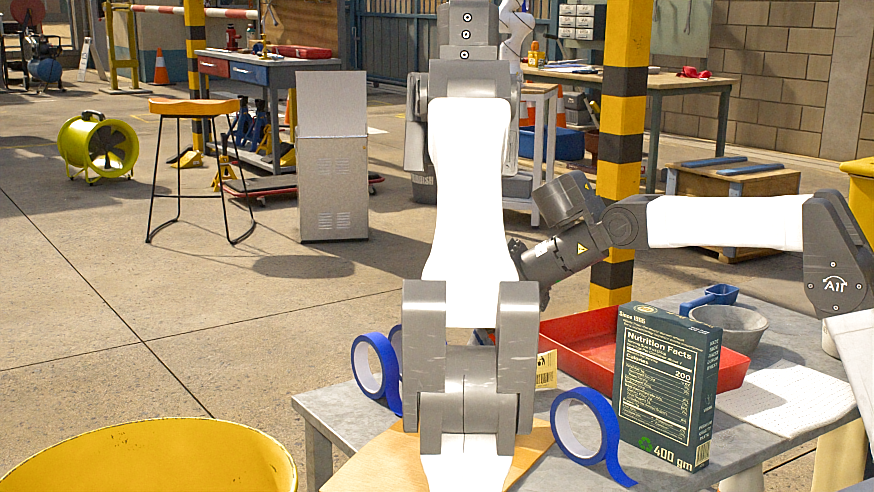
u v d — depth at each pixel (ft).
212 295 11.863
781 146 23.505
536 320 1.844
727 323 5.134
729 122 24.770
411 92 2.960
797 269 13.292
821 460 5.913
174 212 16.357
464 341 10.370
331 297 11.835
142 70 40.105
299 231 14.602
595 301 11.009
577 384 4.475
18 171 19.956
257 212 16.424
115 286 12.185
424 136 2.977
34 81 40.280
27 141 23.997
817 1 22.073
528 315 1.841
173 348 10.073
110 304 11.477
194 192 18.029
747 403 4.249
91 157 18.420
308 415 4.166
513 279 1.896
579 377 4.478
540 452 3.770
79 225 15.368
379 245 14.333
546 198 3.683
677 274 12.987
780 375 4.571
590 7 16.995
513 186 15.593
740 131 24.506
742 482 5.171
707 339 3.476
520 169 20.820
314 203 14.250
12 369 9.465
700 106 25.514
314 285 12.318
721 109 15.313
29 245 14.119
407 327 1.857
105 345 10.138
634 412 3.825
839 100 21.951
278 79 18.251
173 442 4.230
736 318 5.114
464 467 2.010
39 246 14.069
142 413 8.504
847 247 3.016
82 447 4.041
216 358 9.809
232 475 4.232
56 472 3.956
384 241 14.570
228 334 10.506
